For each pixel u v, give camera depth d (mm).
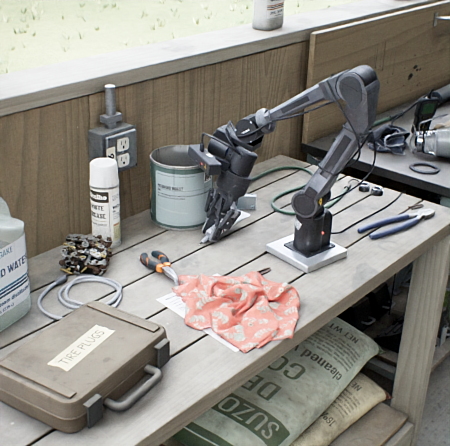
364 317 2676
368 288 1660
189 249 1744
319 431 2016
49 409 1167
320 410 1953
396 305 2855
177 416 1230
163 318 1482
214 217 1796
